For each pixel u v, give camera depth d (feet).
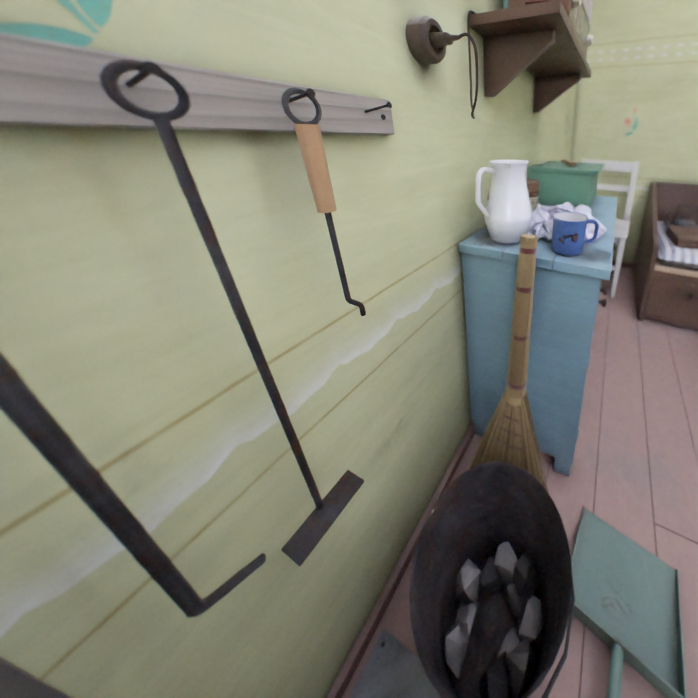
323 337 1.216
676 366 3.993
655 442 2.979
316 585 1.373
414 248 1.710
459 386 2.611
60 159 0.585
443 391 2.328
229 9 0.792
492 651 1.729
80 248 0.622
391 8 1.304
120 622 0.762
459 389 2.621
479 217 2.498
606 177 6.604
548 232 2.200
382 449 1.696
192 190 0.673
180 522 0.852
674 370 3.922
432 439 2.268
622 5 5.431
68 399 0.635
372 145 1.313
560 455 2.580
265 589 1.133
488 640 1.767
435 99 1.695
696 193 5.852
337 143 1.150
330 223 1.019
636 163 5.917
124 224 0.674
